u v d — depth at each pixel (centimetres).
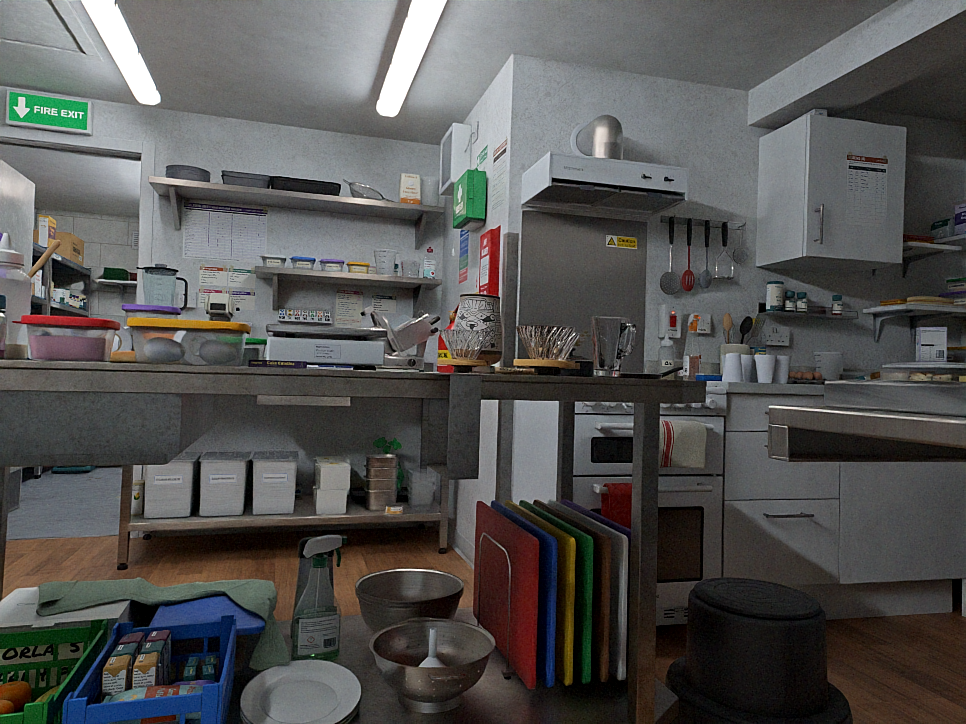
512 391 122.6
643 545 132.6
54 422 112.6
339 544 158.8
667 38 277.6
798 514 256.1
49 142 356.7
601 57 295.0
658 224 311.5
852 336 340.0
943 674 225.0
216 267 377.7
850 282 340.1
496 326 164.9
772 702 146.7
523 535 147.6
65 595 155.2
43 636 137.1
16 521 396.6
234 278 380.1
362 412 398.4
